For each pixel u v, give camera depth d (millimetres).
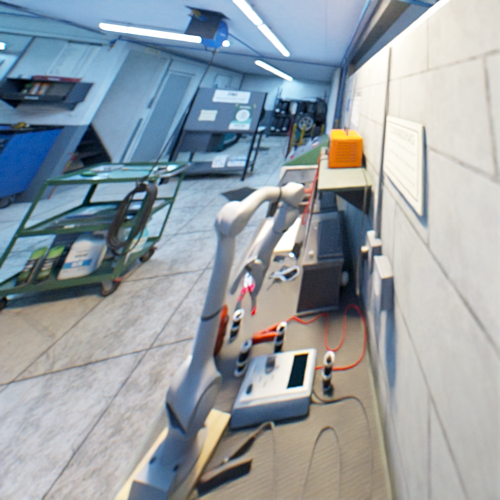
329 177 901
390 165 703
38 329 1223
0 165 2199
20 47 2791
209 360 452
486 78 355
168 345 1193
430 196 459
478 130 353
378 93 1077
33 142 2424
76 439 859
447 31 507
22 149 2343
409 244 513
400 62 815
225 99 3708
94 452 832
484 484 248
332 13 1748
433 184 456
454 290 345
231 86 6933
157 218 2322
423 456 351
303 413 480
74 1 1914
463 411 292
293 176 1759
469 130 374
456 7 485
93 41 3040
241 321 642
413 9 1562
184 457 396
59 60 2882
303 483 397
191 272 1676
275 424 466
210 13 1940
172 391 427
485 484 247
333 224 967
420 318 421
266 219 1221
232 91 3783
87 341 1184
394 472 420
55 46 2911
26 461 802
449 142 425
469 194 349
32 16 2874
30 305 1347
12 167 2289
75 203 2487
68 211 1641
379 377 549
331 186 811
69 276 1422
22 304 1349
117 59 3108
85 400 965
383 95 976
